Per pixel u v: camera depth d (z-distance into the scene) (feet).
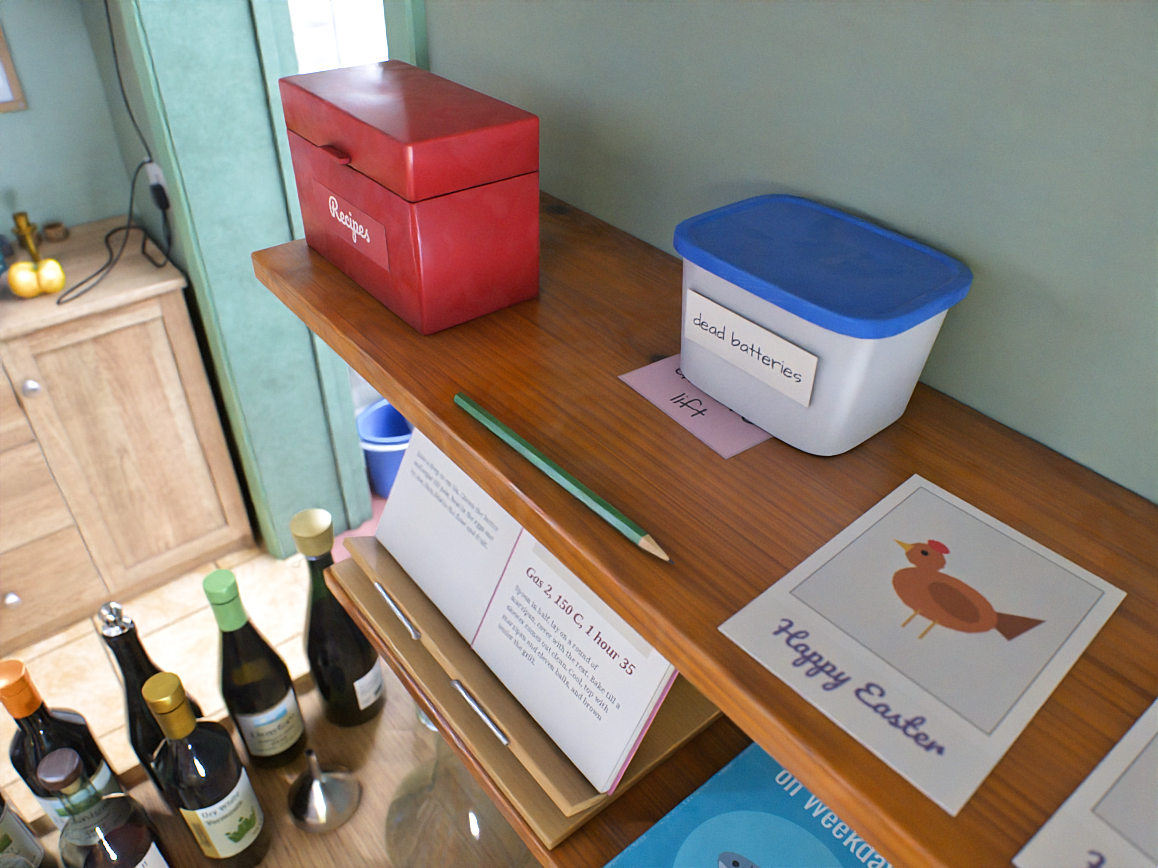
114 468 6.329
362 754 3.344
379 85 1.710
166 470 6.629
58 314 5.462
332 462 7.320
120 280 5.843
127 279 5.857
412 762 3.324
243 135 5.455
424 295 1.598
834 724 0.976
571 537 1.218
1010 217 1.331
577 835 1.950
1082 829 0.871
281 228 5.951
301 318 1.814
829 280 1.289
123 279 5.856
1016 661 1.049
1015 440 1.433
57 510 6.163
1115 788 0.909
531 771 1.961
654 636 1.125
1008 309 1.392
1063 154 1.231
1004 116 1.278
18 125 6.012
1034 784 0.917
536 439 1.399
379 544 2.581
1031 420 1.434
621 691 1.908
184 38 4.940
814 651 1.056
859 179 1.522
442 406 1.467
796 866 1.831
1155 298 1.205
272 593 7.202
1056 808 0.894
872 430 1.405
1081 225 1.249
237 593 2.810
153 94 5.019
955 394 1.534
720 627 1.084
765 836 1.885
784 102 1.585
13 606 6.187
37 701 2.514
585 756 1.972
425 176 1.469
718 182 1.794
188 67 5.035
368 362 1.590
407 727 3.450
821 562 1.182
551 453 1.370
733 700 1.031
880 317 1.187
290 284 1.817
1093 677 1.036
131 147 6.190
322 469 7.286
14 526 6.003
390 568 2.481
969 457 1.391
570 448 1.382
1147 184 1.157
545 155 2.235
